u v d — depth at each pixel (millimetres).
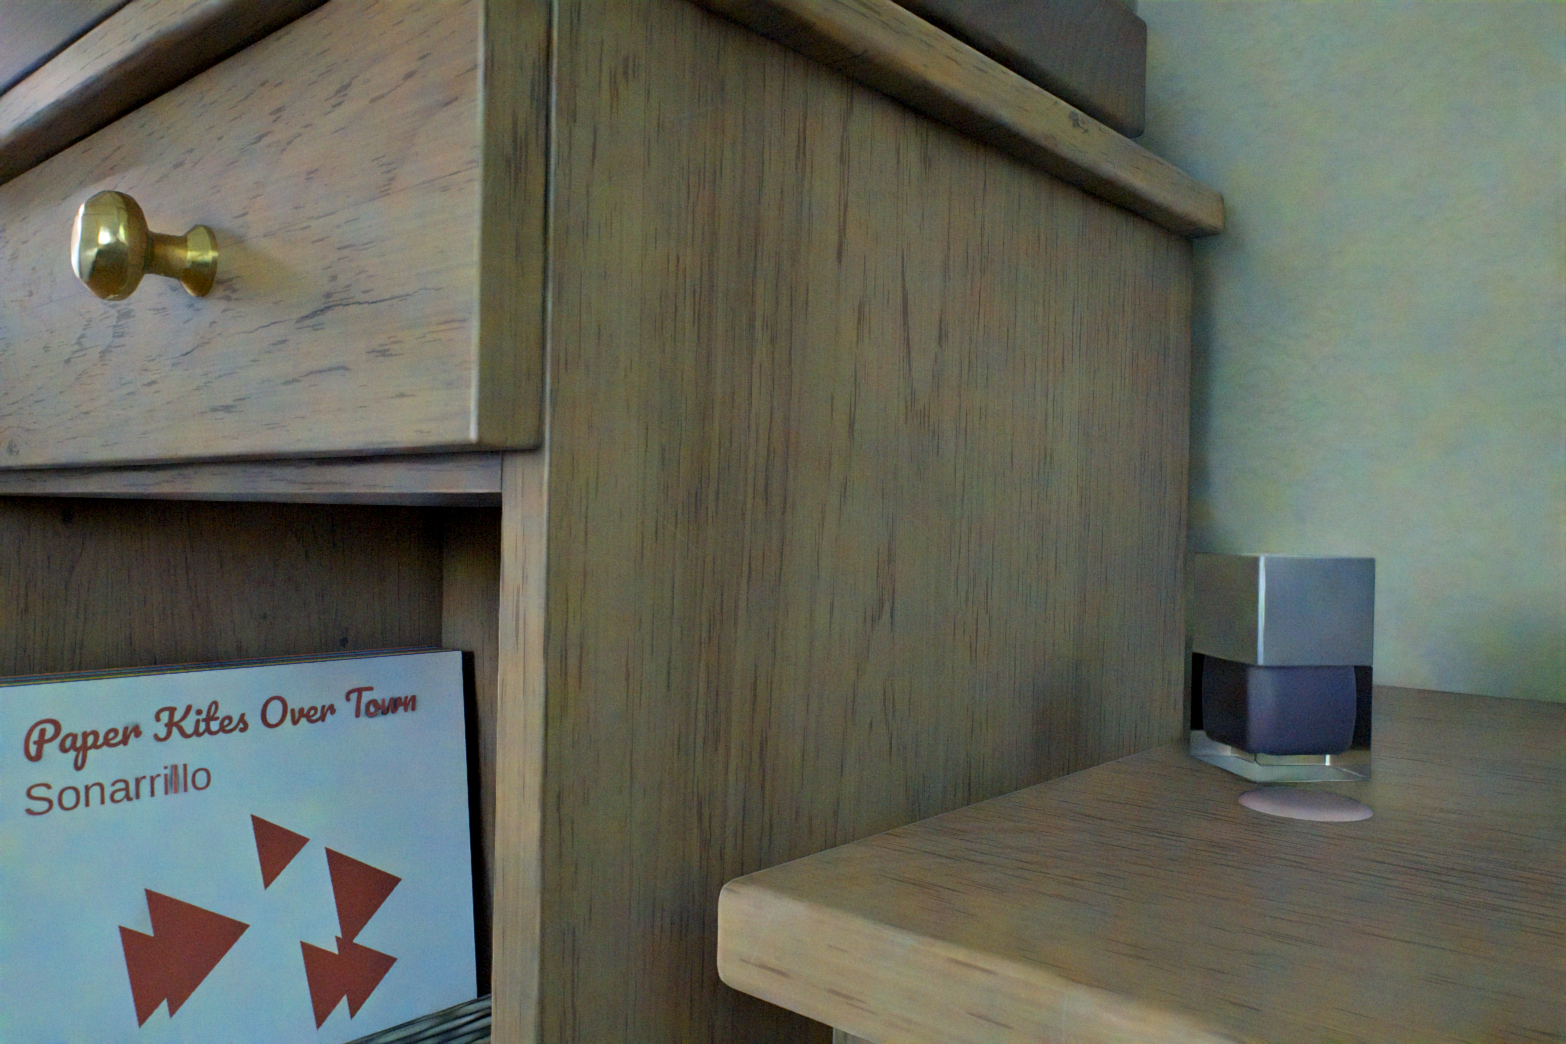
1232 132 580
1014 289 426
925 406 385
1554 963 181
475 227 258
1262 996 166
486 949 898
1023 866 226
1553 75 491
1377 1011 161
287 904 779
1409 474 526
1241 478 575
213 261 345
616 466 287
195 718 747
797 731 339
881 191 365
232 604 819
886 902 203
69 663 743
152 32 341
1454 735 383
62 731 691
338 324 297
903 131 373
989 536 416
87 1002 687
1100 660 482
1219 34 585
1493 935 193
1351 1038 152
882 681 370
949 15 410
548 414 271
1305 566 306
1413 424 525
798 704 340
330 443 299
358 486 327
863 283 359
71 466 462
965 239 401
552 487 272
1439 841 251
